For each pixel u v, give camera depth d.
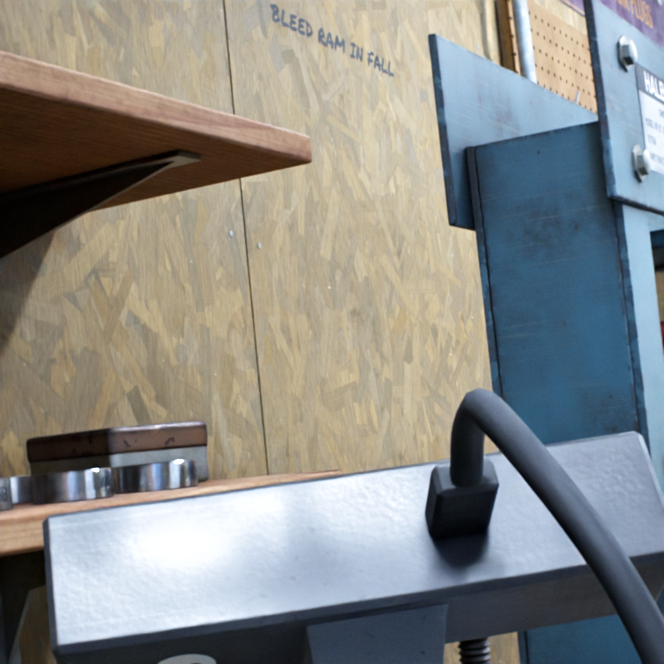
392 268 1.476
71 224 1.018
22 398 0.948
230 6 1.253
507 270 0.972
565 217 0.951
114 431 0.838
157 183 0.915
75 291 1.013
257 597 0.256
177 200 1.142
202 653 0.260
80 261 1.022
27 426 0.949
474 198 0.986
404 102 1.556
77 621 0.252
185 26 1.184
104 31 1.082
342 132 1.415
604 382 0.935
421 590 0.258
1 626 0.896
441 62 0.973
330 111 1.398
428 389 1.517
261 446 1.208
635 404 0.924
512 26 1.838
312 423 1.289
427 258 1.557
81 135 0.759
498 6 1.854
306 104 1.356
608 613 0.281
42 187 0.873
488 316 0.979
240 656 0.264
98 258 1.041
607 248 0.936
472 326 1.645
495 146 0.978
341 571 0.260
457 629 0.273
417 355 1.503
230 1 1.254
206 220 1.176
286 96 1.323
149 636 0.252
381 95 1.506
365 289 1.416
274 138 0.861
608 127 0.907
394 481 0.272
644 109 0.990
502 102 1.069
